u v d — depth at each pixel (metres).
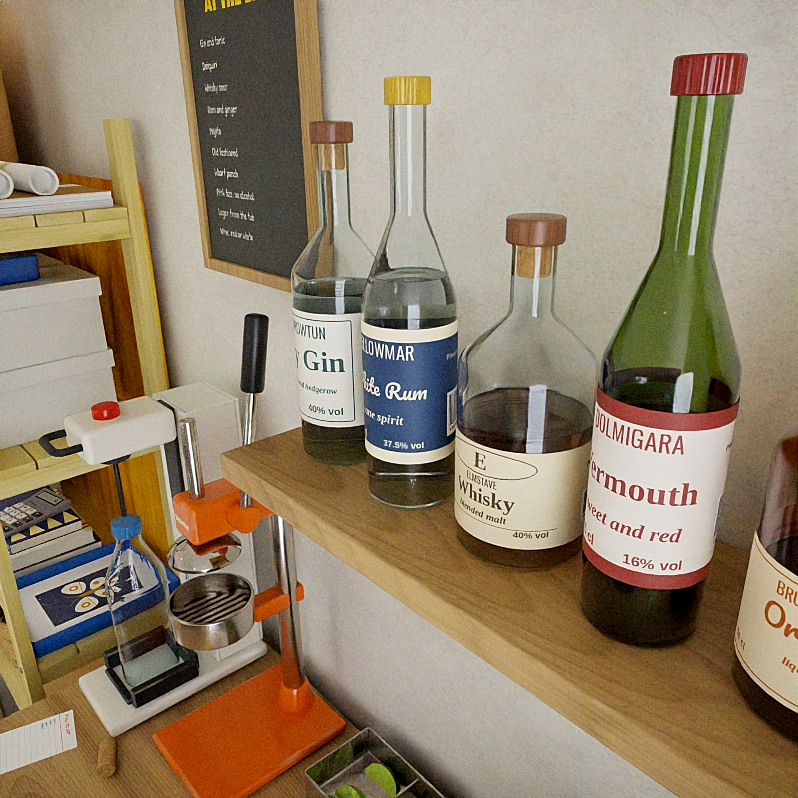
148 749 0.965
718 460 0.371
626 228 0.515
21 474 1.078
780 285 0.445
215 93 0.854
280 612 0.947
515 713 0.753
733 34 0.429
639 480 0.376
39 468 1.094
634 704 0.376
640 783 0.643
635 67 0.479
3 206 0.979
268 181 0.816
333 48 0.703
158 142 1.041
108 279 1.275
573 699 0.391
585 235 0.542
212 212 0.934
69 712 1.027
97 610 1.282
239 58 0.797
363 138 0.703
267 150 0.802
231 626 0.837
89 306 1.157
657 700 0.379
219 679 1.071
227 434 0.982
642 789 0.643
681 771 0.346
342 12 0.680
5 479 1.065
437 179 0.642
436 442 0.539
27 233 0.998
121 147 1.045
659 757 0.355
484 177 0.601
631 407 0.367
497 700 0.771
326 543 0.555
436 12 0.595
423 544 0.519
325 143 0.556
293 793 0.899
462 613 0.448
